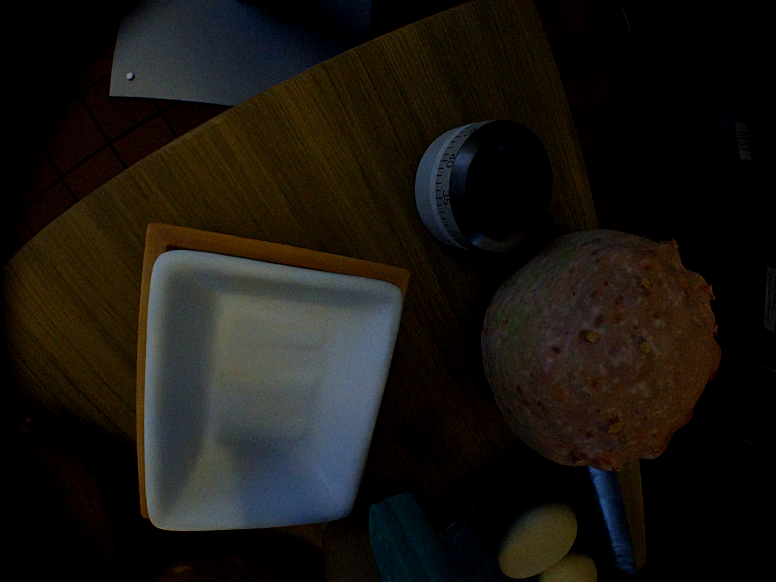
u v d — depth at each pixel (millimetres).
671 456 2508
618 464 146
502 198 154
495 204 153
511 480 269
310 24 860
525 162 153
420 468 232
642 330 130
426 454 231
